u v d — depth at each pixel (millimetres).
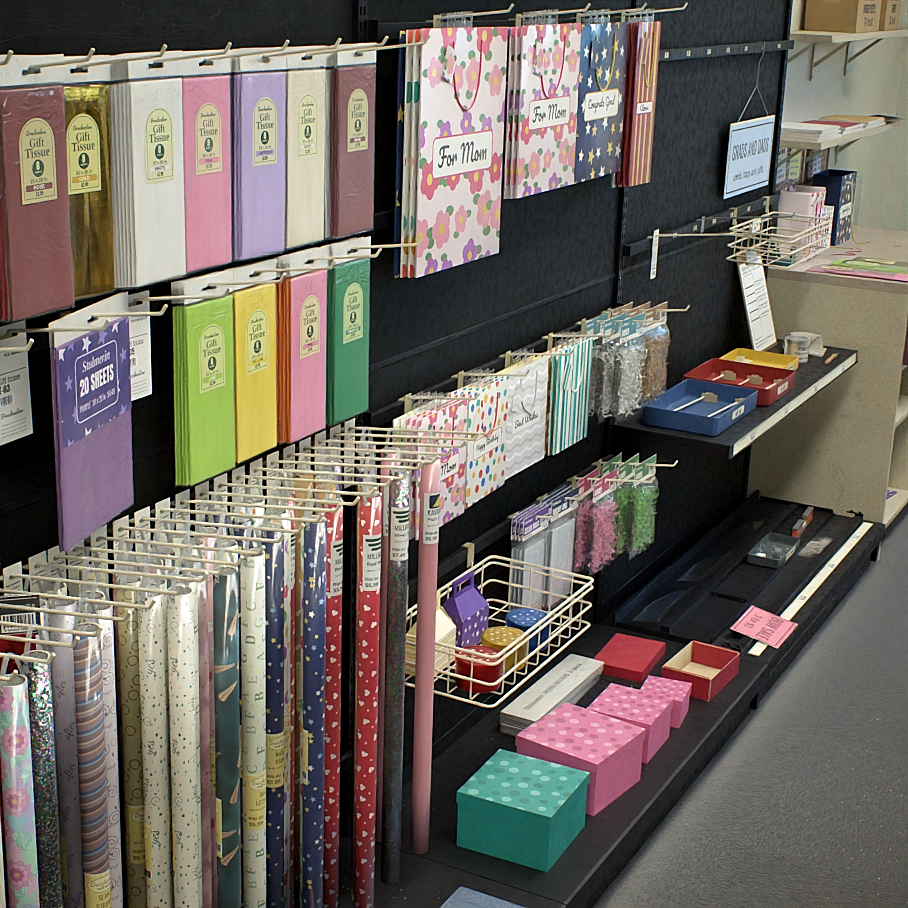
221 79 2190
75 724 2031
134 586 2081
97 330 1869
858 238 5574
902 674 4186
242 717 2230
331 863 2601
